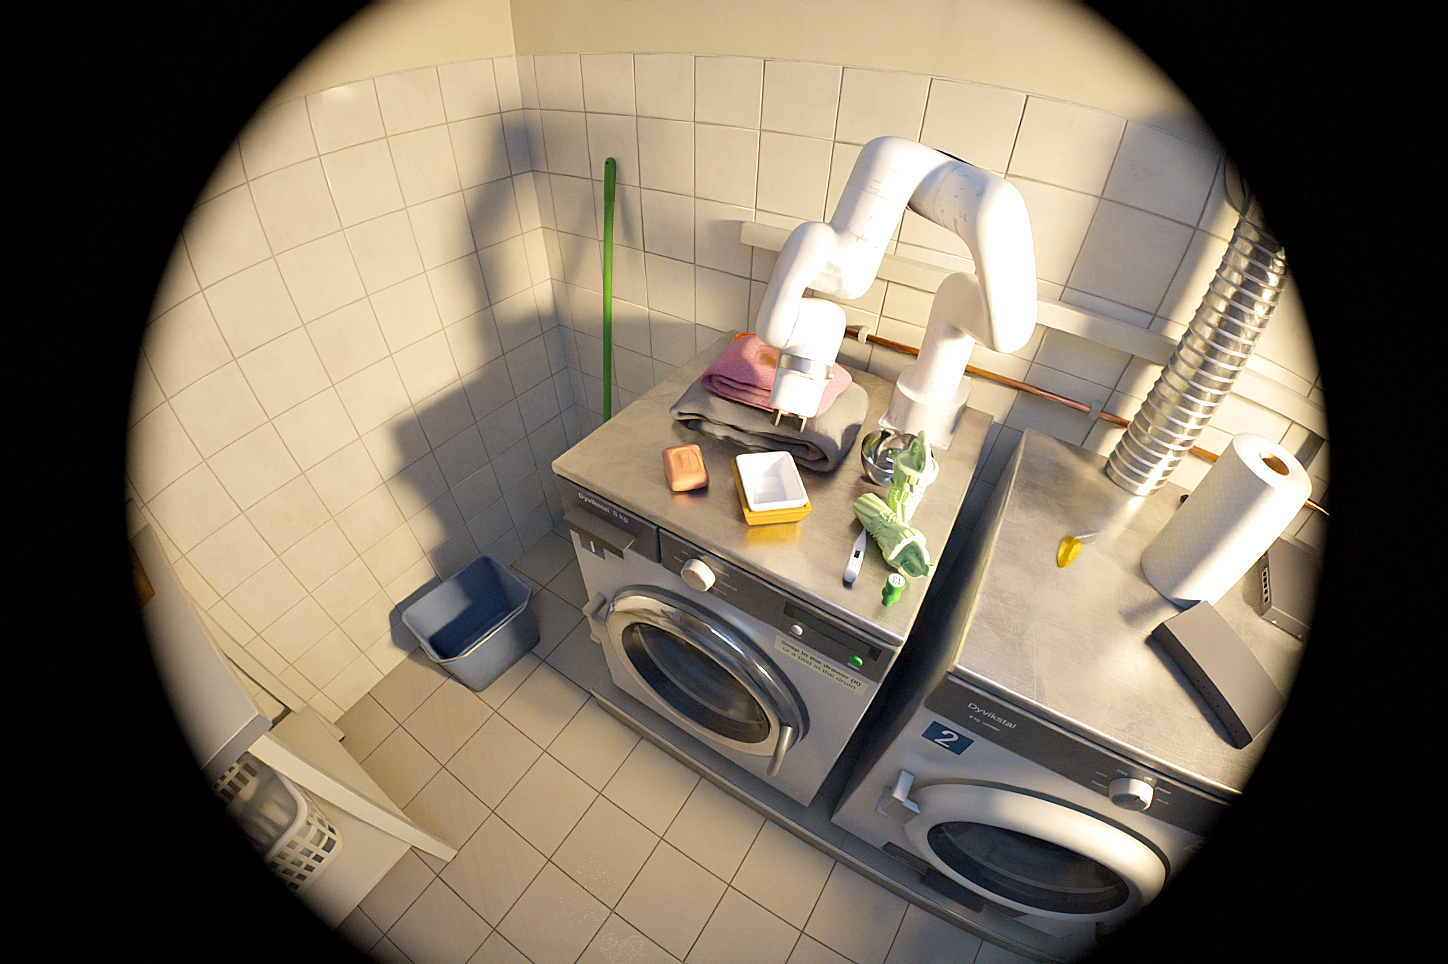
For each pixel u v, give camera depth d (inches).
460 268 49.22
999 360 38.35
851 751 52.08
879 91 31.79
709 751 51.79
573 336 63.61
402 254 43.58
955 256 35.76
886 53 30.34
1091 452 35.90
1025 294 25.14
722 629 33.16
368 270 41.55
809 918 44.63
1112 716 21.83
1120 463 32.81
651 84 39.39
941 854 34.82
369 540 52.00
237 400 36.17
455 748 54.81
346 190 37.13
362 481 48.90
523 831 49.21
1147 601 26.50
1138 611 26.03
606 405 59.29
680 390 39.71
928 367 33.47
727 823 50.83
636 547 33.59
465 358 54.06
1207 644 23.14
